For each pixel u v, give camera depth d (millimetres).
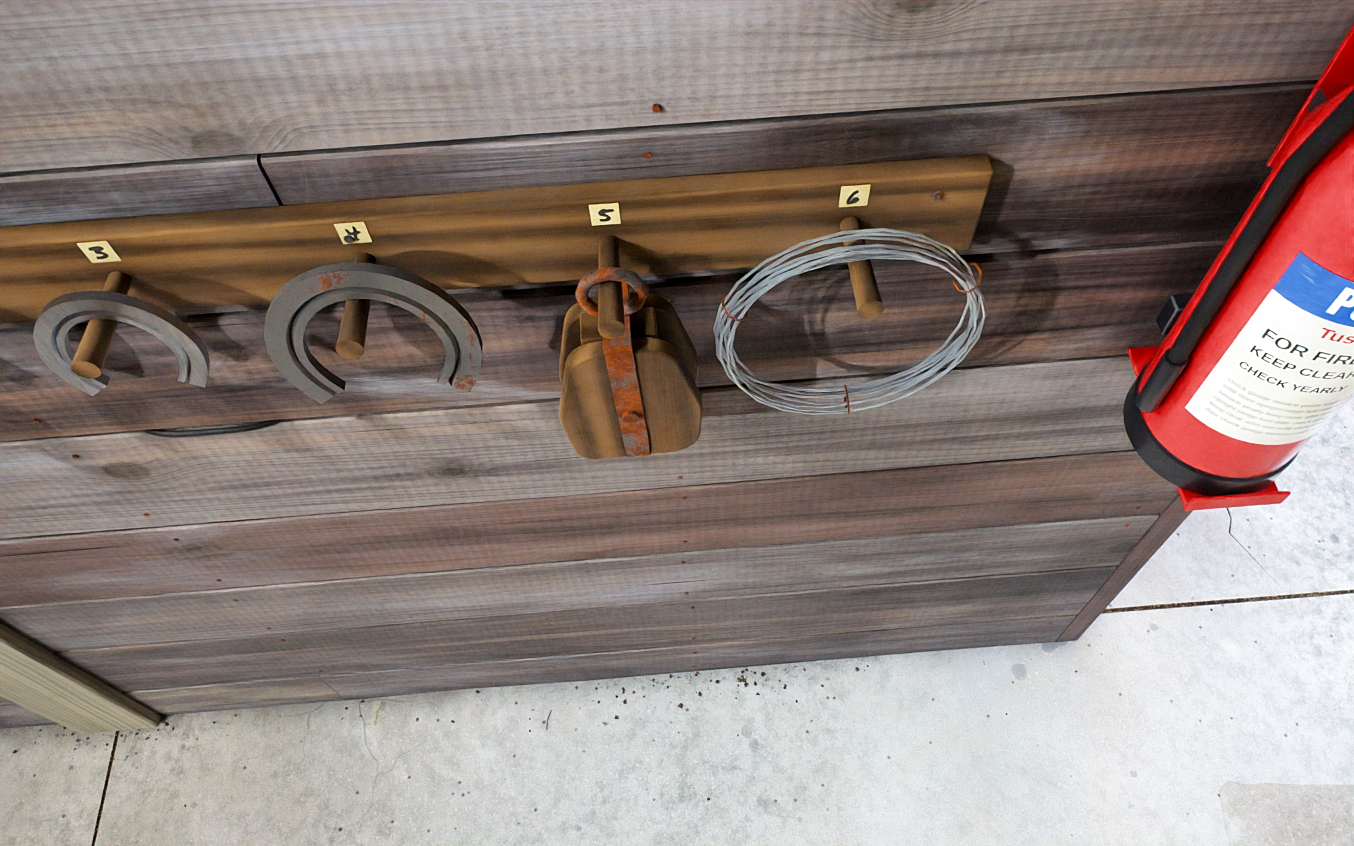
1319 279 690
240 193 744
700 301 895
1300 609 1826
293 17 625
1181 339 807
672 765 1712
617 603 1490
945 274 889
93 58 639
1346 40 695
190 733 1761
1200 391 837
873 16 656
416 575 1351
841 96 710
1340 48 702
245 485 1111
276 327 762
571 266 809
